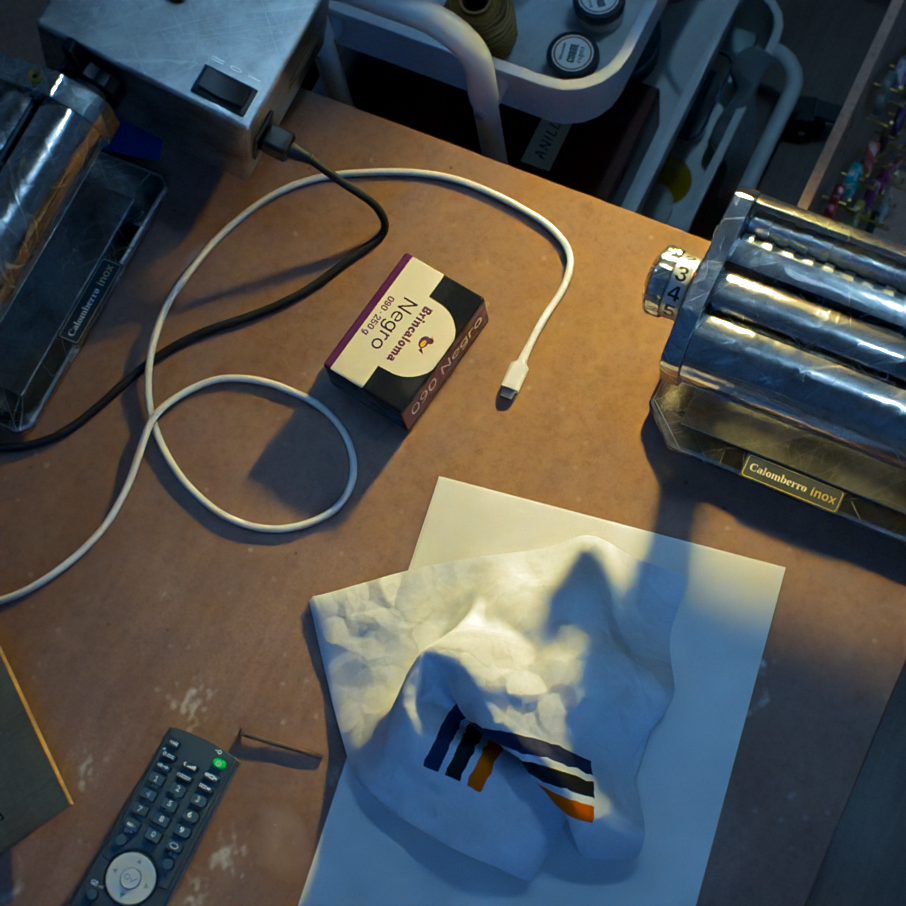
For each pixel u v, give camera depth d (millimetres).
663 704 1008
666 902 1001
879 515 1049
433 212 1159
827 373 960
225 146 1109
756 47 1756
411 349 1090
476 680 985
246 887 1032
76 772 1065
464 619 1035
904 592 1046
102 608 1096
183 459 1122
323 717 1059
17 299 1154
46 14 1067
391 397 1081
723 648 1044
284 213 1170
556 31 1302
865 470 1057
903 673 1766
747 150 1809
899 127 1529
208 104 1068
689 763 1024
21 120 1079
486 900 1012
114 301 1163
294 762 1053
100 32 1069
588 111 1258
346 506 1100
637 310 1121
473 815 993
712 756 1024
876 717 1025
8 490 1128
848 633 1042
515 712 974
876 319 975
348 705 1052
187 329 1151
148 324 1155
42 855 1051
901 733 1747
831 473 1059
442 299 1099
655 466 1087
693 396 1084
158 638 1086
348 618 1067
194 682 1075
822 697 1032
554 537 1076
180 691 1074
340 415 1120
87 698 1079
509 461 1098
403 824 1031
